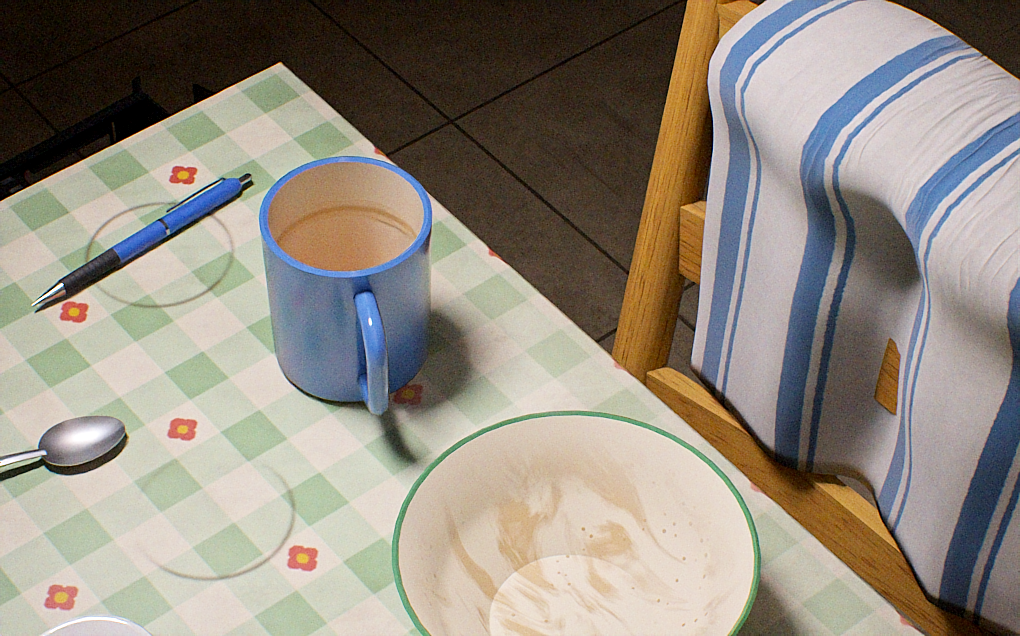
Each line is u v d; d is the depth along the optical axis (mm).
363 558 1067
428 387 1139
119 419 1122
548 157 2362
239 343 1157
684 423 1127
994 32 2509
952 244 1042
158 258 1197
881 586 1277
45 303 1174
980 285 1039
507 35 2493
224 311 1172
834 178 1089
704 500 1032
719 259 1243
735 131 1169
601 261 2262
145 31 2490
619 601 1043
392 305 1084
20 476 1097
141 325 1165
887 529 1256
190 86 2430
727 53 1134
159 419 1122
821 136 1085
